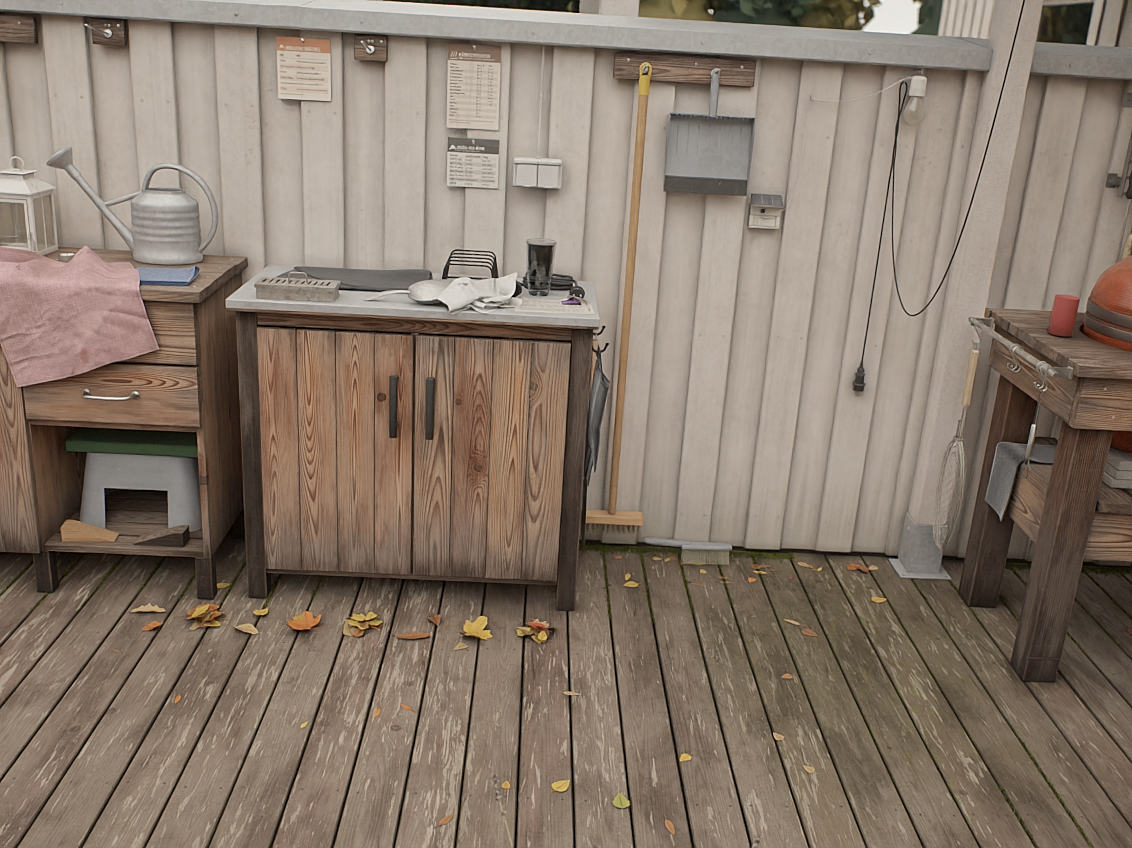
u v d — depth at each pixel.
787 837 2.314
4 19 3.010
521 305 2.936
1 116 3.113
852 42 3.051
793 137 3.186
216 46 3.063
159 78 3.088
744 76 3.098
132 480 3.142
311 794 2.355
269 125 3.157
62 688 2.668
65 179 3.174
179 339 2.843
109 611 3.024
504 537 3.074
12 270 2.785
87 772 2.381
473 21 3.013
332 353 2.890
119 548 3.062
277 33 3.076
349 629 3.001
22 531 3.012
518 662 2.900
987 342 3.414
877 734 2.686
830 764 2.561
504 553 3.091
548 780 2.446
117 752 2.451
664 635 3.076
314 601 3.143
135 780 2.366
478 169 3.183
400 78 3.101
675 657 2.969
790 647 3.055
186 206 3.034
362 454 2.984
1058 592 2.868
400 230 3.241
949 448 3.399
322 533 3.059
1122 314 2.778
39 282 2.774
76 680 2.704
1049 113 3.169
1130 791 2.531
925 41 3.168
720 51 3.052
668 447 3.507
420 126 3.145
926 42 3.143
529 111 3.159
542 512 3.052
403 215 3.227
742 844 2.285
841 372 3.415
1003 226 3.296
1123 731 2.760
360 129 3.166
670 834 2.302
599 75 3.130
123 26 3.022
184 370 2.871
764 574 3.473
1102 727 2.787
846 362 3.403
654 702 2.761
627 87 3.142
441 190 3.227
